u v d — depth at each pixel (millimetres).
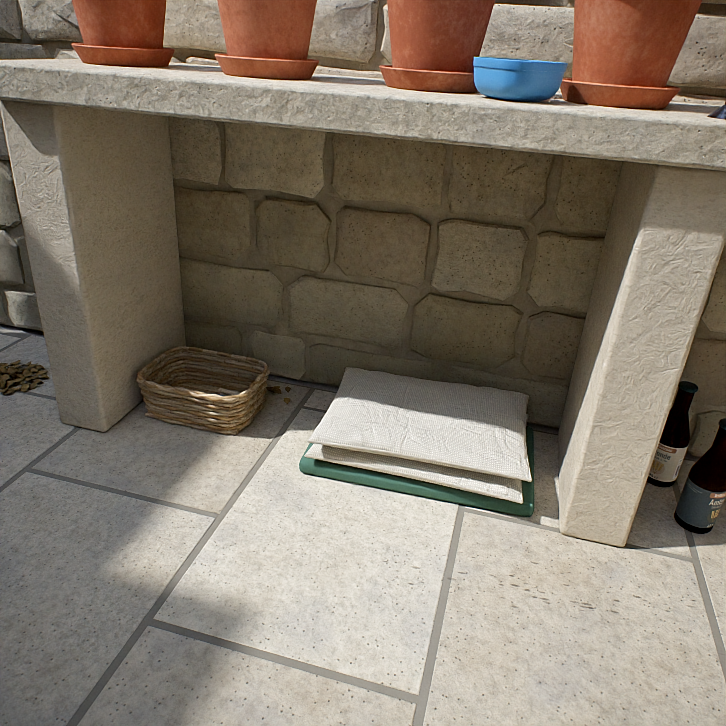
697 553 970
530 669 770
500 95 755
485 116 731
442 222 1143
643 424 869
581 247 1091
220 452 1129
